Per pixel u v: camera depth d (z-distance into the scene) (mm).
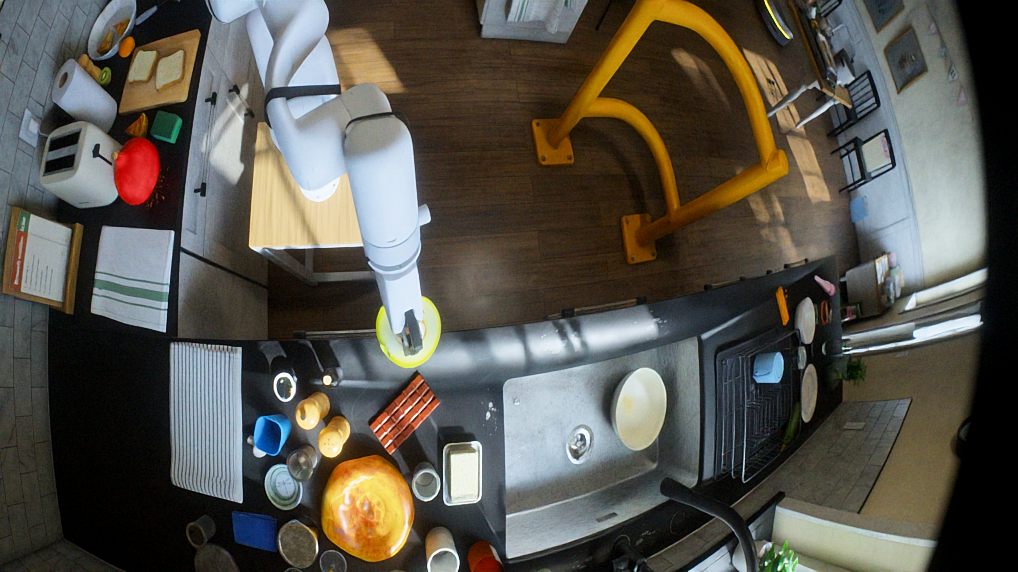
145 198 836
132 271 839
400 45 2017
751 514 592
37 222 724
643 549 694
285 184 1026
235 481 740
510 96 1955
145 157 803
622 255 1784
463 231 1810
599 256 1784
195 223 1019
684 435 849
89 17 961
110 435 754
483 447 769
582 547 709
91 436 750
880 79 1137
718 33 879
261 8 428
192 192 1005
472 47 2017
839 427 585
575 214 1827
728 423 744
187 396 780
